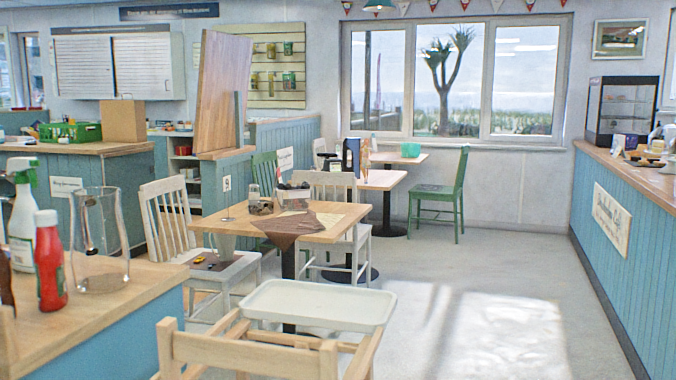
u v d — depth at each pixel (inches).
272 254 171.14
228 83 146.91
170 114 238.12
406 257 168.69
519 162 196.98
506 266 160.43
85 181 152.24
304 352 36.97
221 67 141.58
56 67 240.99
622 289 112.34
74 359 37.39
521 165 196.87
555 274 153.59
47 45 251.54
